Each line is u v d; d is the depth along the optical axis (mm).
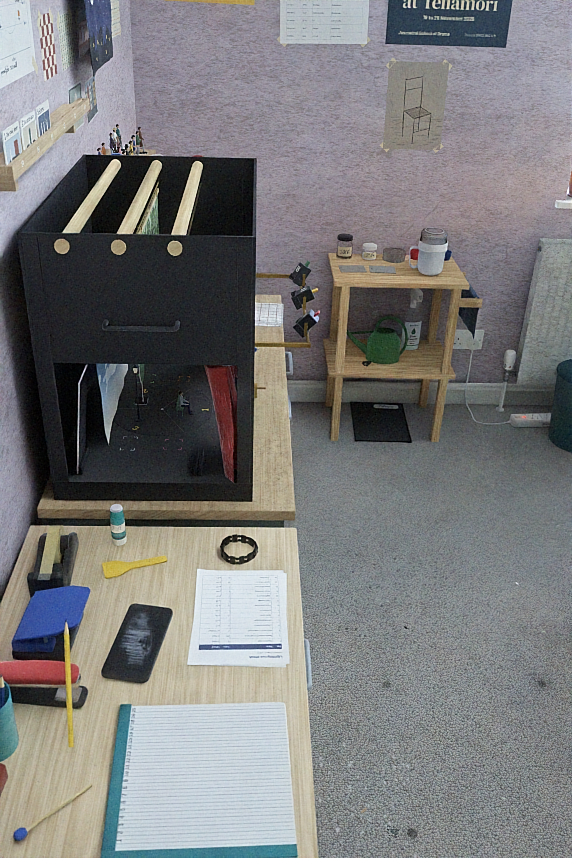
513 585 2457
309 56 2723
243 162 1752
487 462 3049
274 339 2187
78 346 1363
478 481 2937
